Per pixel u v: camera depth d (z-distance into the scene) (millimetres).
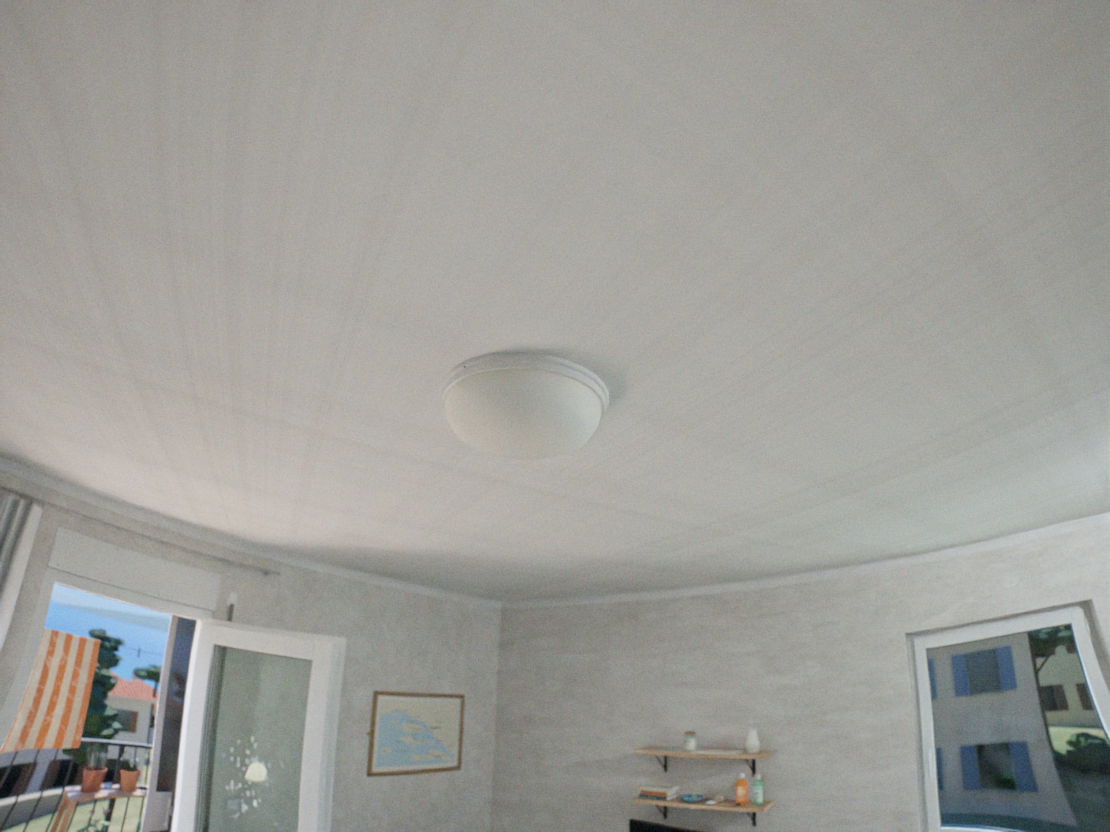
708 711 2944
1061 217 579
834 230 667
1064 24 377
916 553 2519
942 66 436
